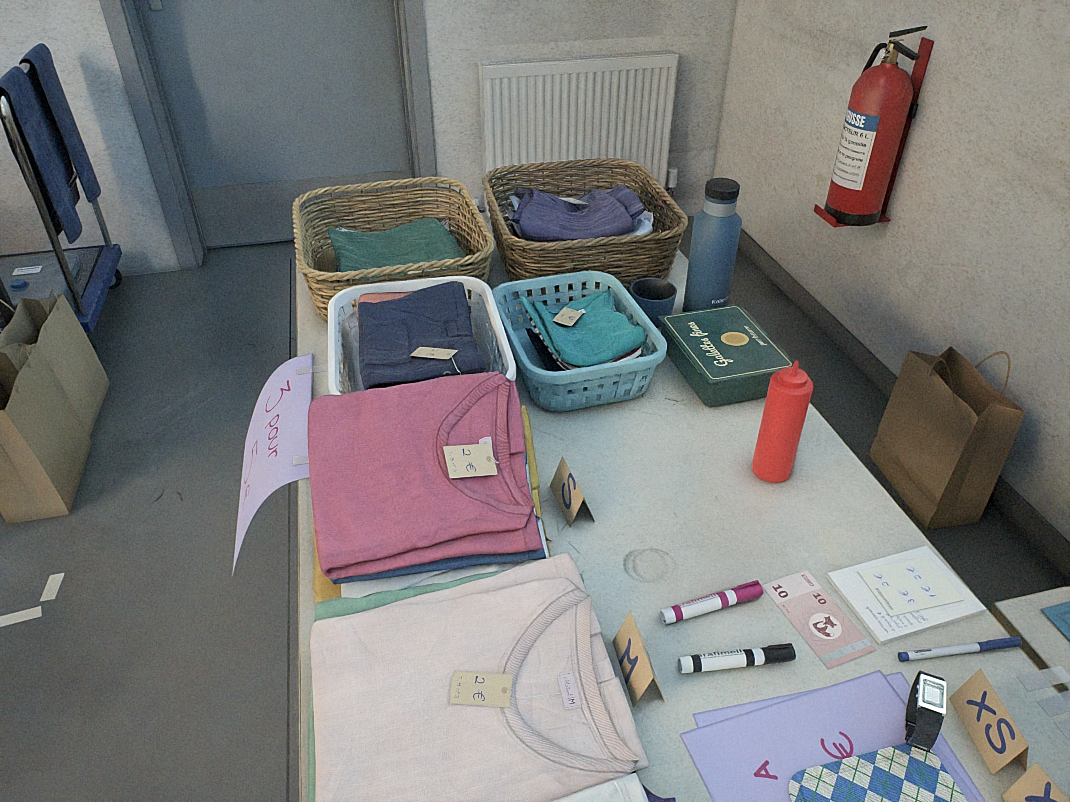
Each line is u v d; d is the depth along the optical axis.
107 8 2.597
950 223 2.153
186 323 2.858
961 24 2.015
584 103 3.081
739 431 1.213
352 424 1.035
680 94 3.258
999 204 1.980
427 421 1.045
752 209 3.213
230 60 2.922
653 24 3.066
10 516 2.055
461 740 0.781
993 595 1.889
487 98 2.981
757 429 1.217
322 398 1.044
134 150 2.879
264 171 3.185
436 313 1.279
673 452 1.173
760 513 1.073
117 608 1.852
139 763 1.555
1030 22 1.817
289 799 1.499
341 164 3.243
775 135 2.960
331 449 1.010
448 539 0.960
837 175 2.315
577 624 0.885
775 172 2.998
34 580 1.917
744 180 3.243
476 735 0.784
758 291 3.056
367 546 0.946
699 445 1.186
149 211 3.017
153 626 1.812
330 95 3.077
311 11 2.892
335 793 0.734
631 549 1.021
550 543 1.029
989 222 2.020
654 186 1.638
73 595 1.882
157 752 1.573
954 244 2.150
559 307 1.444
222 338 2.779
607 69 3.024
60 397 2.148
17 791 1.510
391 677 0.827
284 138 3.129
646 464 1.152
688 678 0.871
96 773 1.538
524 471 1.036
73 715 1.636
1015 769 0.791
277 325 2.849
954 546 2.013
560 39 3.014
